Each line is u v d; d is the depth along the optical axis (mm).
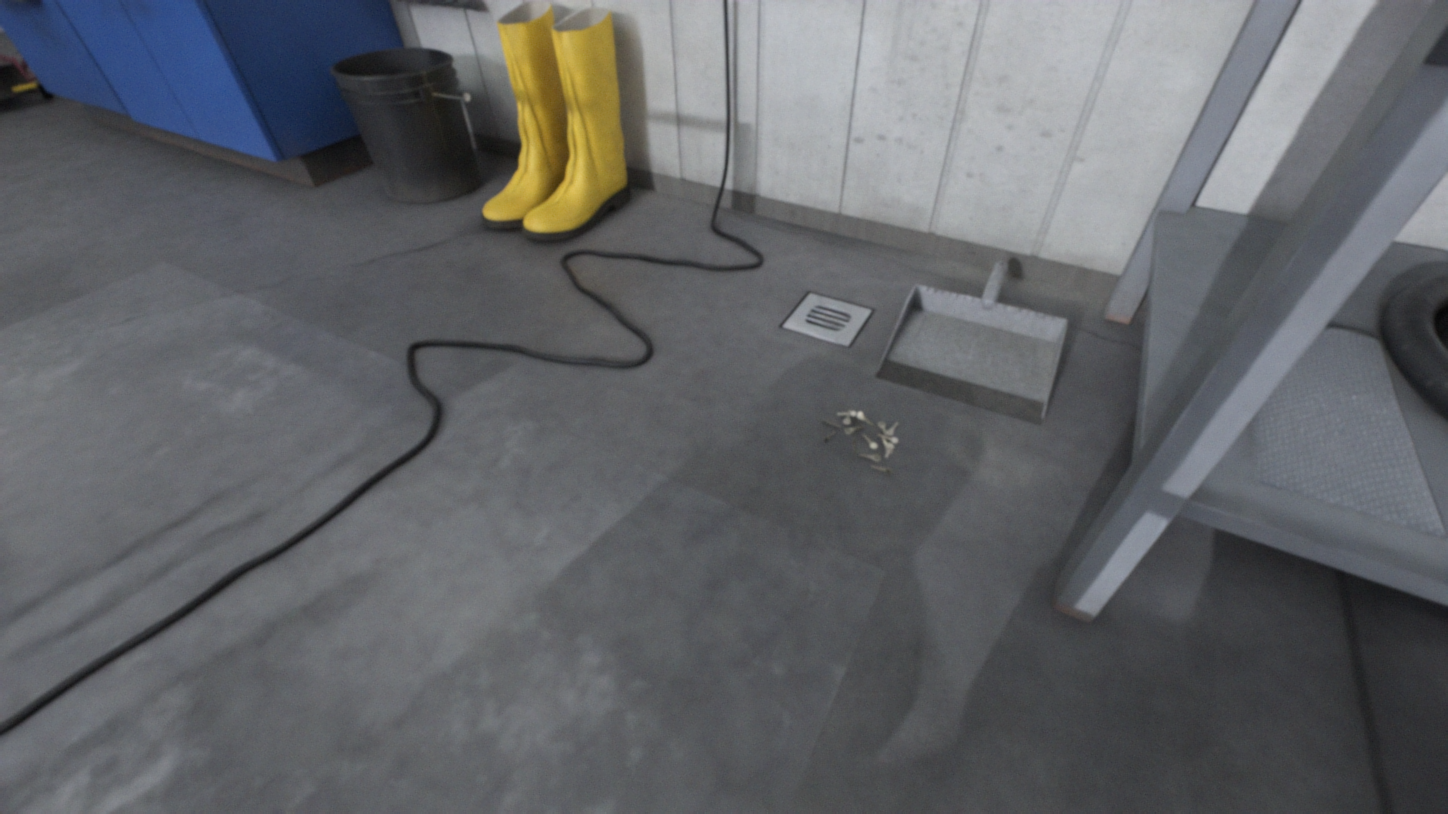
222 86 1318
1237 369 429
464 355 1001
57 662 630
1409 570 469
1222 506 515
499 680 613
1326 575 692
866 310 1085
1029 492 782
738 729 577
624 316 1079
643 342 1023
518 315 1084
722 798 536
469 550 725
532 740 572
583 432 868
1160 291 758
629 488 792
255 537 741
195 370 978
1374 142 328
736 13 1125
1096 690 601
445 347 1017
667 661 625
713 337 1031
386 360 992
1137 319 1059
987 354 985
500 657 630
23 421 894
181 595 685
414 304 1112
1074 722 579
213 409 910
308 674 619
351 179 1527
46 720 588
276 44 1323
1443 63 298
